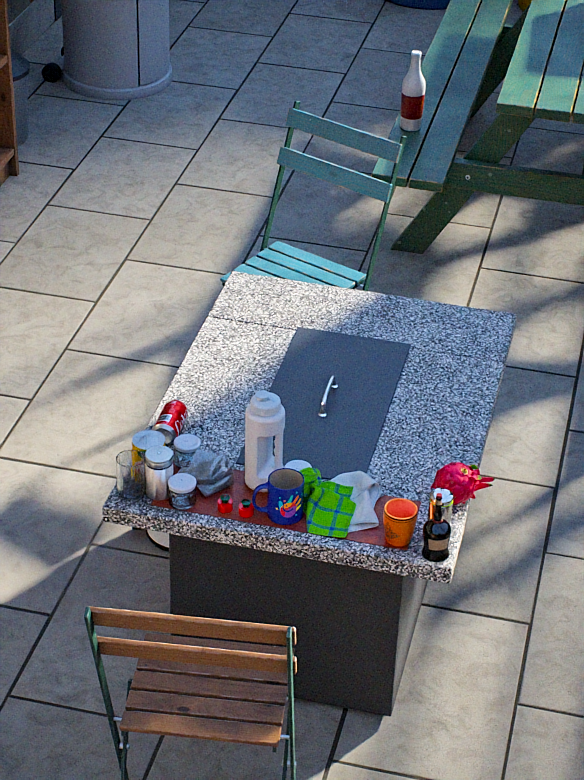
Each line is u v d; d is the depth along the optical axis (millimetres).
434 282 5847
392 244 6054
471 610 4432
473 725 4084
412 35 7700
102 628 4328
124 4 6789
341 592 3889
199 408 4089
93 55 6919
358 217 6225
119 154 6592
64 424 5071
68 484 4826
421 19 7866
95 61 6931
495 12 6796
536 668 4257
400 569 3652
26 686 4145
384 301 4537
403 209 6289
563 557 4626
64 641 4283
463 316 4486
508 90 5405
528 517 4769
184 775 3920
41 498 4768
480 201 6363
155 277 5814
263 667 3237
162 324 5561
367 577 3846
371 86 7212
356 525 3726
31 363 5341
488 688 4192
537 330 5606
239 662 3231
